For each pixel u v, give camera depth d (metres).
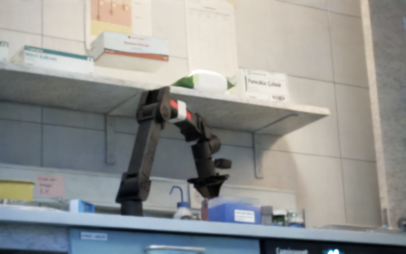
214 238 2.648
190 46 3.519
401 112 3.728
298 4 3.844
